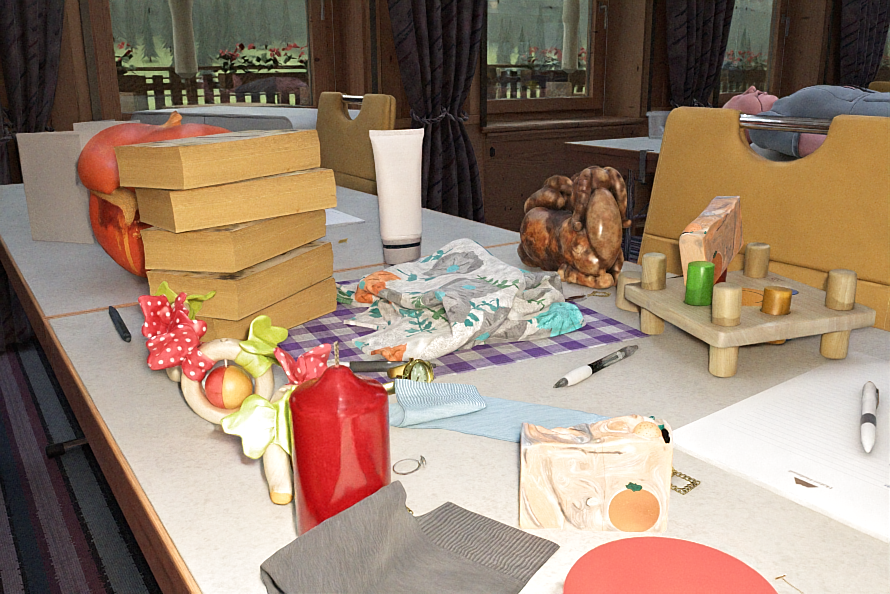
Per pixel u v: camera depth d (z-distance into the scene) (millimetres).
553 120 4491
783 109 2404
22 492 1938
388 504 419
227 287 735
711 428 597
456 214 3886
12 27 2625
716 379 705
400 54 3596
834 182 972
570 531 475
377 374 719
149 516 496
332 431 407
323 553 401
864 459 547
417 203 1054
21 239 1314
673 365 739
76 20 2895
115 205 992
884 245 924
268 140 786
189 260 755
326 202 825
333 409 406
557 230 1028
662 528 471
